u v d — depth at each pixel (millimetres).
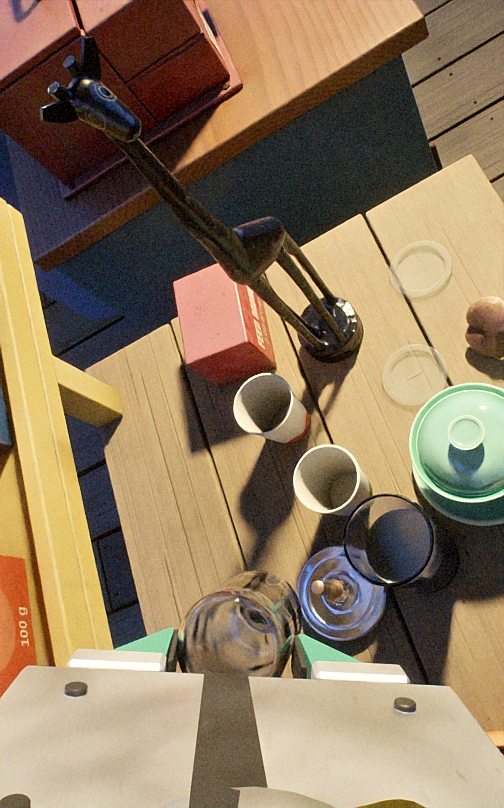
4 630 373
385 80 797
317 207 952
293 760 157
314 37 768
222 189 867
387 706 189
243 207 907
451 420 552
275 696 191
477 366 641
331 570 625
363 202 973
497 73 1634
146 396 787
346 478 655
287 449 695
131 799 138
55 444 431
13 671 367
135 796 139
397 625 600
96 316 1901
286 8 800
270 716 178
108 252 901
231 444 723
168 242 920
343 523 648
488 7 1703
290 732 170
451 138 1632
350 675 212
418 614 596
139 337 1838
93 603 390
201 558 697
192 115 800
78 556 399
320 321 691
